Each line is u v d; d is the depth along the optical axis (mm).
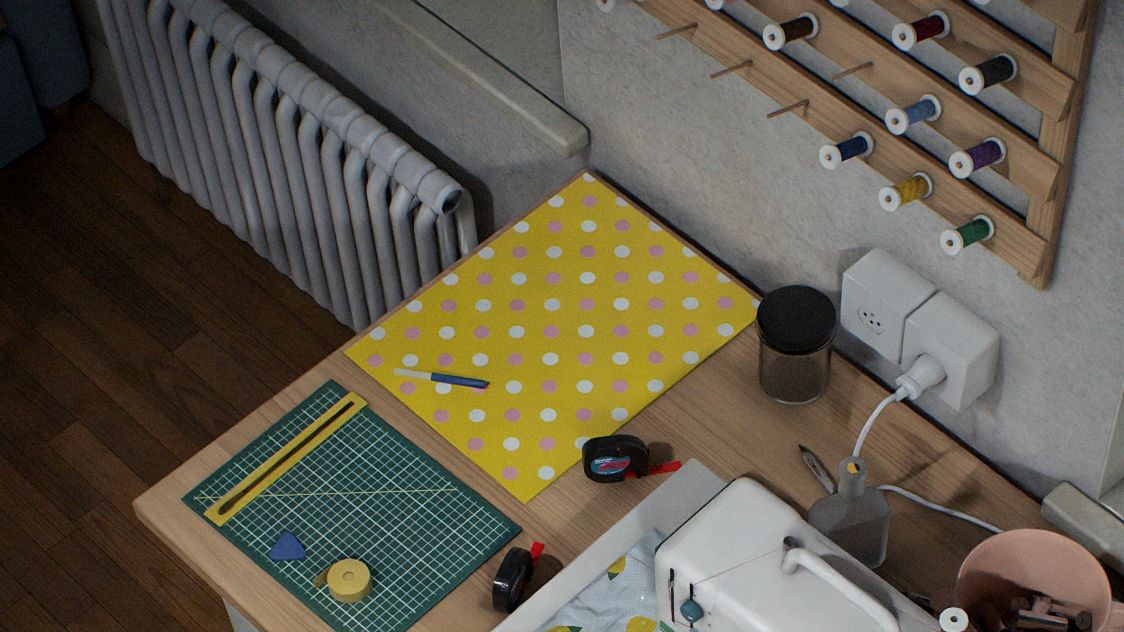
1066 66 2049
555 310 2674
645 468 2537
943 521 2514
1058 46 2040
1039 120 2150
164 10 3217
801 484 2543
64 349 3638
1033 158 2153
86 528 3458
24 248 3749
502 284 2696
